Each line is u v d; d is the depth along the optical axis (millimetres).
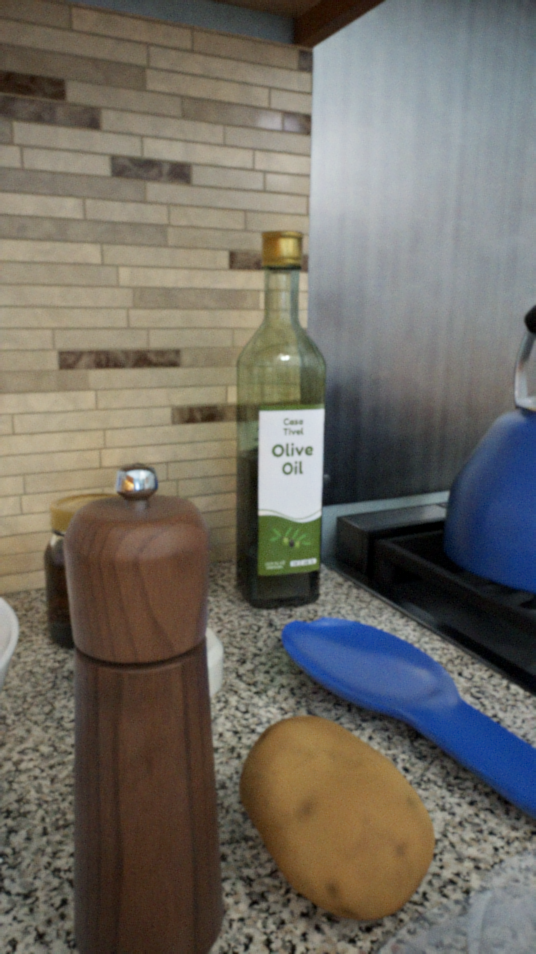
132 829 230
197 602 228
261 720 406
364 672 451
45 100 520
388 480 736
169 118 561
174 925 240
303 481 537
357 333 683
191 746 235
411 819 268
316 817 266
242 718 408
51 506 481
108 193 553
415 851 262
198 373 616
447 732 380
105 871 235
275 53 588
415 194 679
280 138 605
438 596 637
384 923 272
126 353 585
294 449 529
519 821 328
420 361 723
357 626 497
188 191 580
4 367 546
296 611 555
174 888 238
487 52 682
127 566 211
